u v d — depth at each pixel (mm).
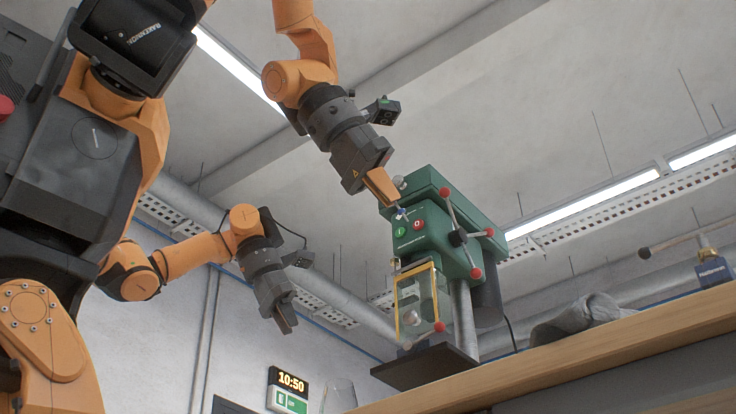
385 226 4971
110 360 3616
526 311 5630
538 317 5116
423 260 1520
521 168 4532
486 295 1708
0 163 932
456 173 4556
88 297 3664
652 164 3678
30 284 882
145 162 1079
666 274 4677
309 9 1140
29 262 965
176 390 3874
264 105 4067
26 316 858
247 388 4311
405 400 977
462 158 4448
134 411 3607
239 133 4237
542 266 5399
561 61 3865
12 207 926
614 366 854
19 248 920
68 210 961
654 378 817
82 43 976
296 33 1190
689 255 5025
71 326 894
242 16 3596
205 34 2951
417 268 1528
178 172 4492
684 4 3597
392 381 1430
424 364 1375
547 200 4787
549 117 4189
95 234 980
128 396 3614
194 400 3909
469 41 3527
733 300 772
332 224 4940
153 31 998
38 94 993
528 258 5312
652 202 4269
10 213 959
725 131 3510
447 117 4171
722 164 4017
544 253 4622
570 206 3881
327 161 4119
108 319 3707
